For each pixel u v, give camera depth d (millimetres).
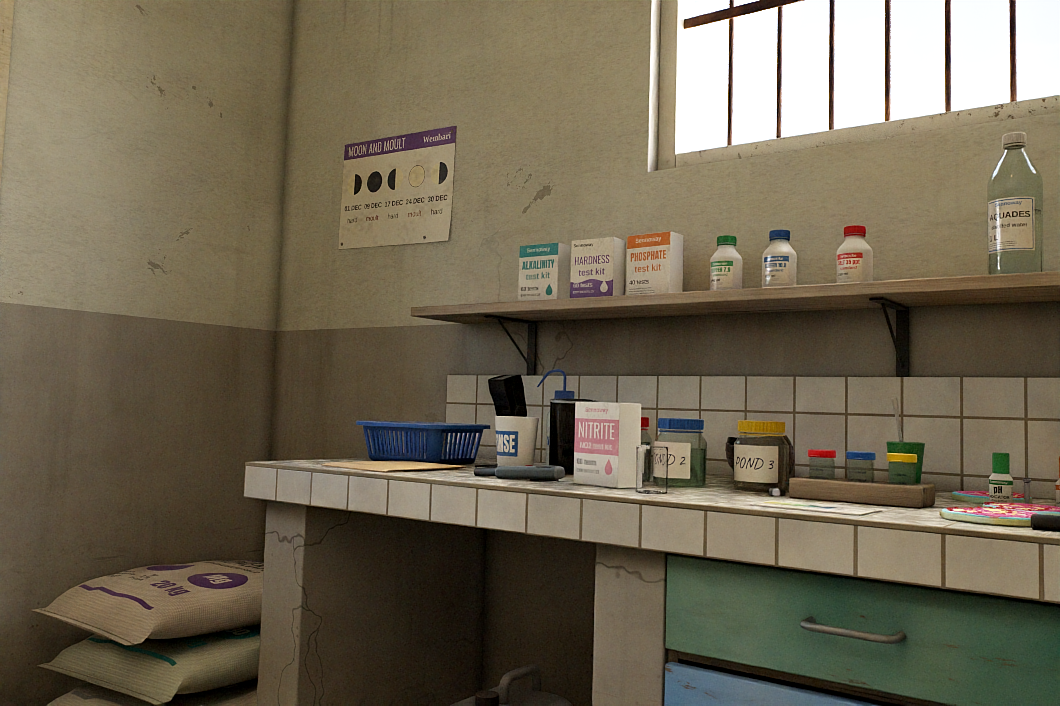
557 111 2198
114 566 2336
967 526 1086
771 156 1869
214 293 2585
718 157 1983
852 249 1634
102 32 2337
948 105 1746
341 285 2601
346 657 1859
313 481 1716
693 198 1966
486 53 2346
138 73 2414
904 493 1298
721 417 1879
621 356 2042
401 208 2481
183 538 2493
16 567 2145
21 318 2165
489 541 2220
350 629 1869
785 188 1847
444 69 2429
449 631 2109
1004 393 1576
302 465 1782
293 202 2754
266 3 2747
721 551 1229
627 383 2016
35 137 2199
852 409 1725
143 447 2405
